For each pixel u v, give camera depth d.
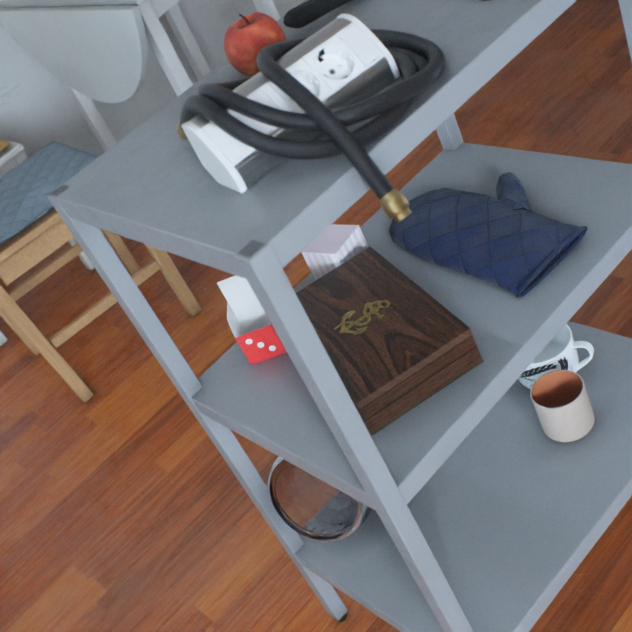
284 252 0.810
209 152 0.881
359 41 0.929
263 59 0.885
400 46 0.970
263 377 1.217
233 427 1.192
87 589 1.854
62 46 2.574
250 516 1.829
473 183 1.370
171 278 2.385
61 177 2.232
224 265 0.837
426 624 1.259
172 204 0.926
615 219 1.178
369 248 1.248
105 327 2.603
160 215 0.918
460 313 1.158
